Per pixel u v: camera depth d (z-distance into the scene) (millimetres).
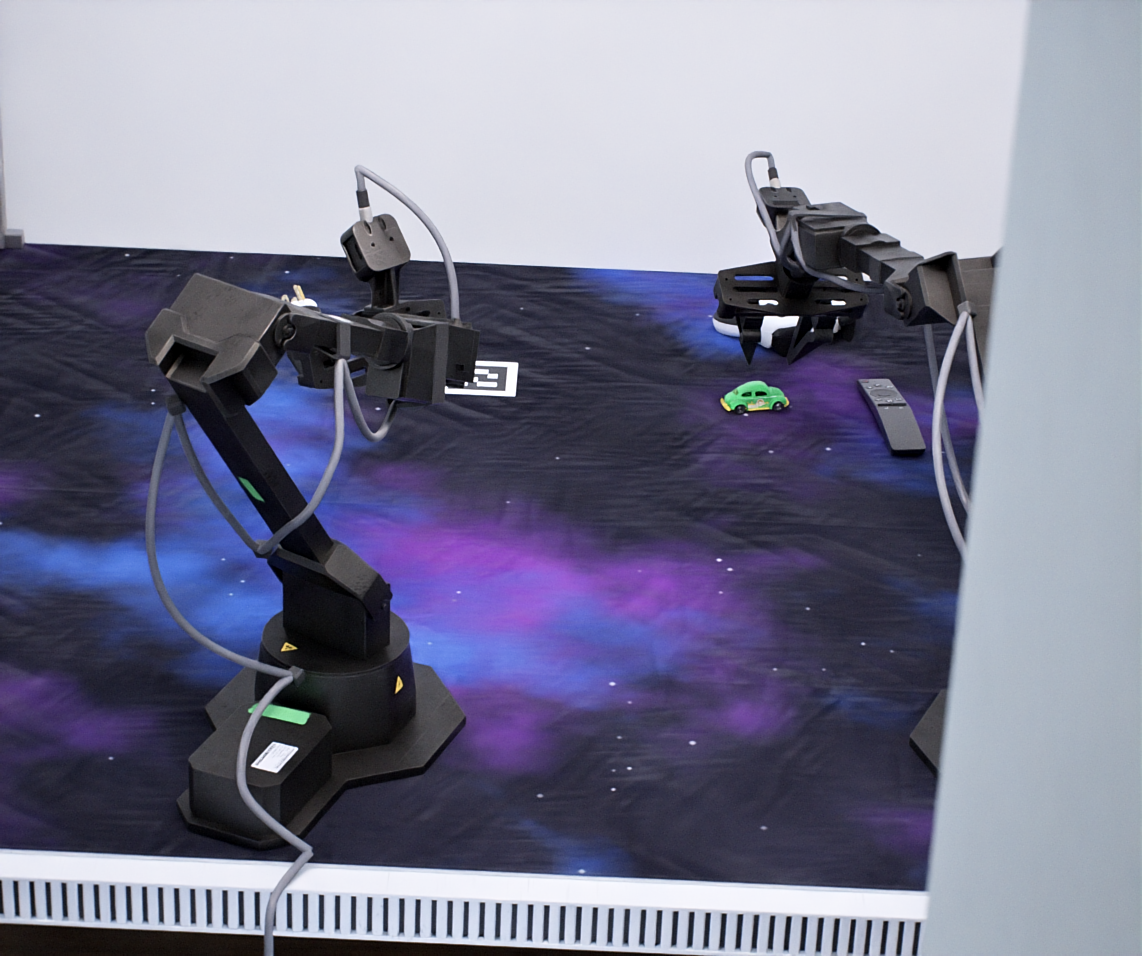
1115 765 433
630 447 2916
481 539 2732
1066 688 472
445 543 2722
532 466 2871
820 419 2990
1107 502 445
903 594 2668
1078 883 457
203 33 3206
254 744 2300
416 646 2552
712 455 2907
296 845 2243
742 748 2423
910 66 3203
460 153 3262
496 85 3225
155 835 2278
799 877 2260
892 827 2327
